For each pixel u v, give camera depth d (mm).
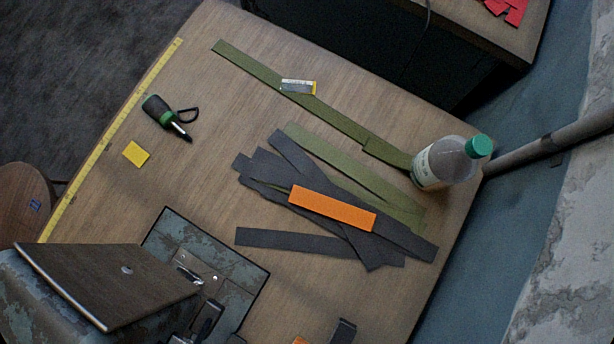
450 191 433
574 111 306
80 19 1416
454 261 413
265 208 429
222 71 481
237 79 477
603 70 277
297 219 425
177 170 443
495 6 480
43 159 1240
